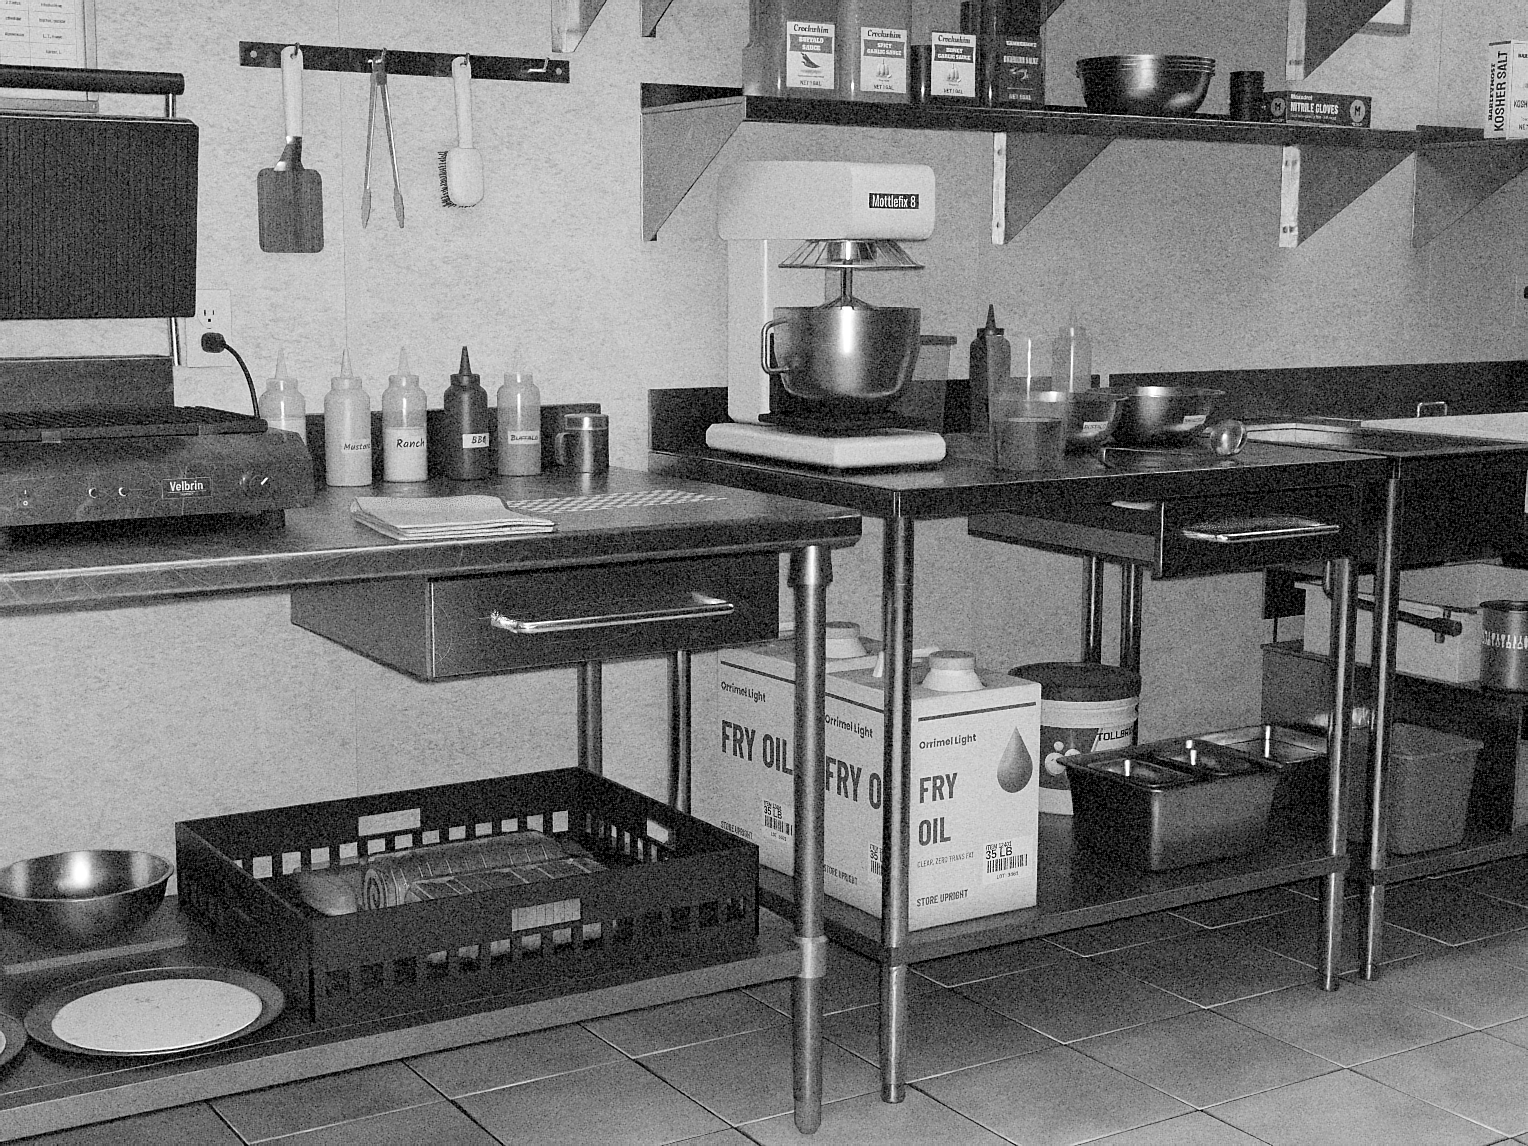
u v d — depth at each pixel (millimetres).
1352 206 4365
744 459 3342
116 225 2793
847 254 3175
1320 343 4365
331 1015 2641
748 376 3364
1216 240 4174
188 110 3066
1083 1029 3392
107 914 2822
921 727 3079
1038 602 4044
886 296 3766
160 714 3155
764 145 3592
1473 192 4324
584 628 2597
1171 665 4252
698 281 3556
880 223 3100
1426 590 4407
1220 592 4300
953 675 3148
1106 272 4033
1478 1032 3385
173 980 2764
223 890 2892
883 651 3241
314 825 3177
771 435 3257
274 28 3118
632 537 2655
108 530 2599
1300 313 4323
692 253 3543
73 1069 2472
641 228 3482
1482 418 4208
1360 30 4314
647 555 2673
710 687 3670
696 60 3502
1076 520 3398
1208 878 3395
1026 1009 3480
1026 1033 3373
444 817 3291
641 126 3458
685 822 3118
